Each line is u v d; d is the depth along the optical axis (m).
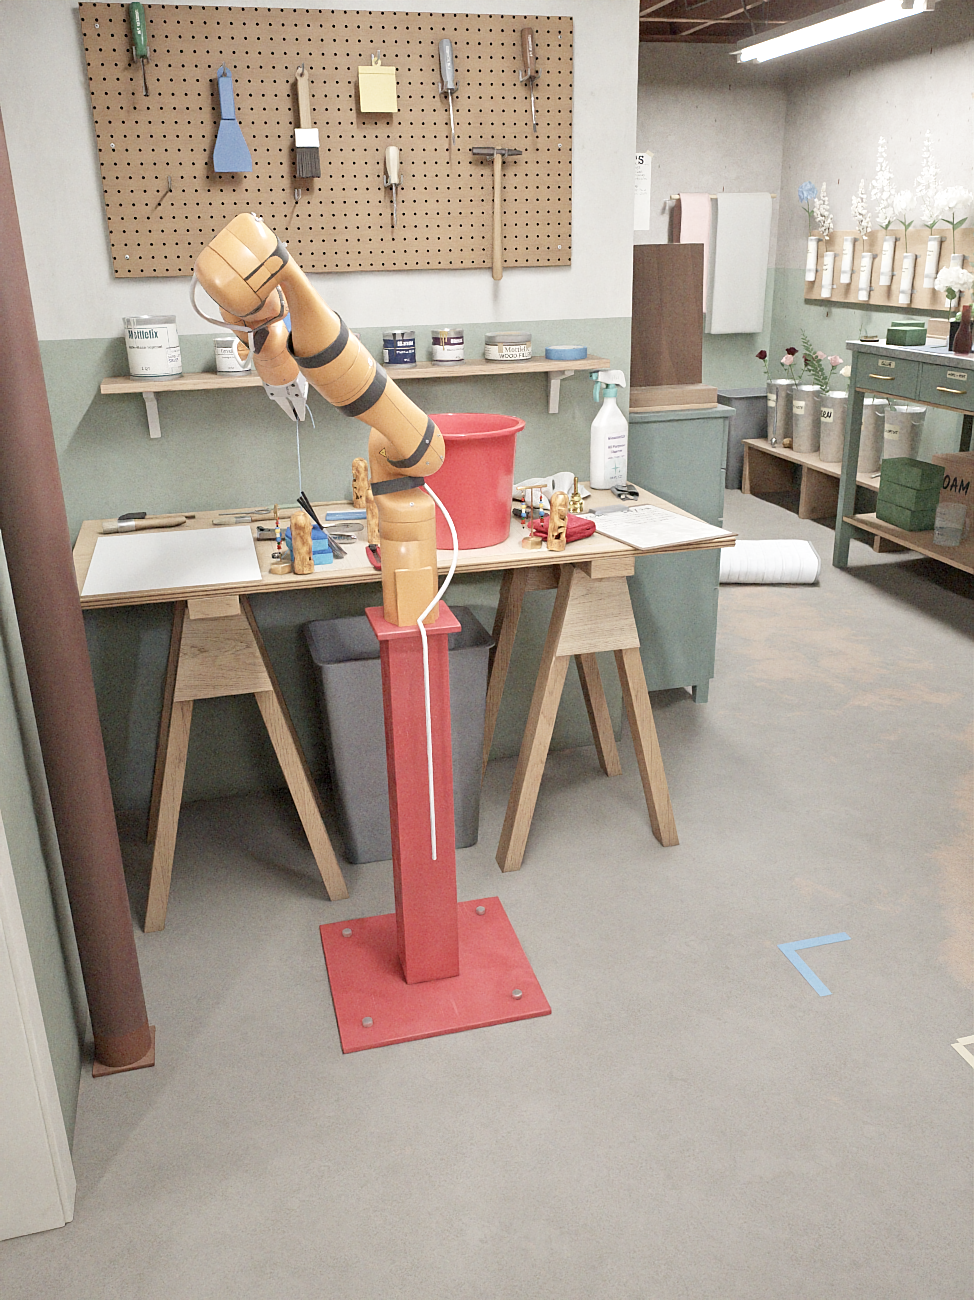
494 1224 1.541
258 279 1.352
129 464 2.416
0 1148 1.479
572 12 2.340
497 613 2.626
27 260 2.229
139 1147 1.685
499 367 2.407
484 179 2.387
